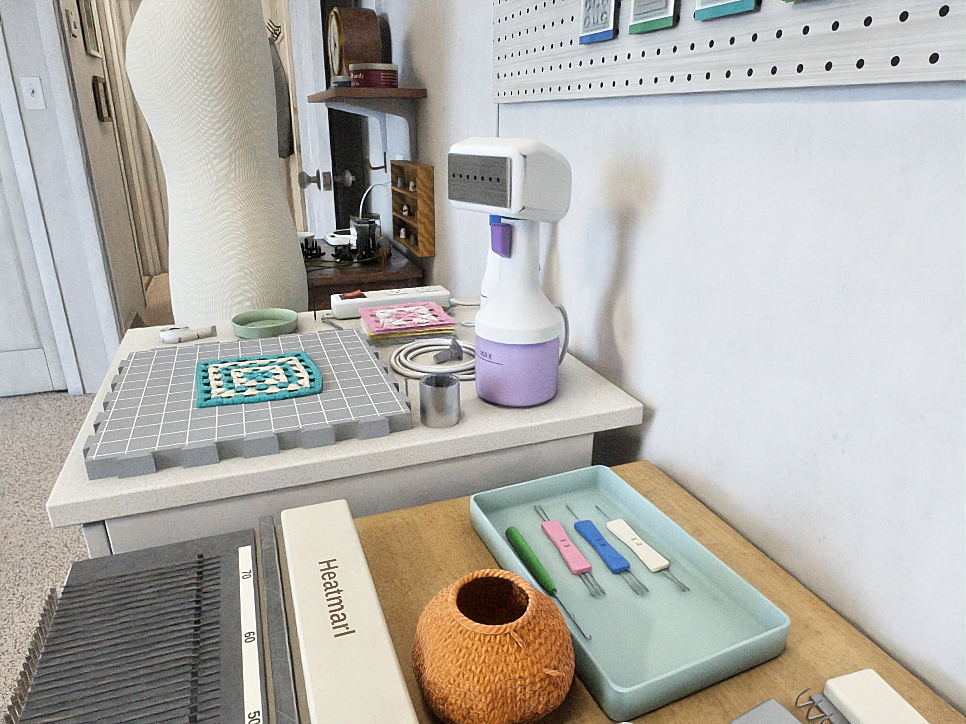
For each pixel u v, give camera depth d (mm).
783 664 437
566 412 681
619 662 436
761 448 568
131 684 370
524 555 532
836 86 452
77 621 418
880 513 461
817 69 441
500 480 671
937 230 398
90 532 539
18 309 2528
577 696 414
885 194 428
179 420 617
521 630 368
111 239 3173
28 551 1702
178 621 418
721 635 459
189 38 927
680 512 611
